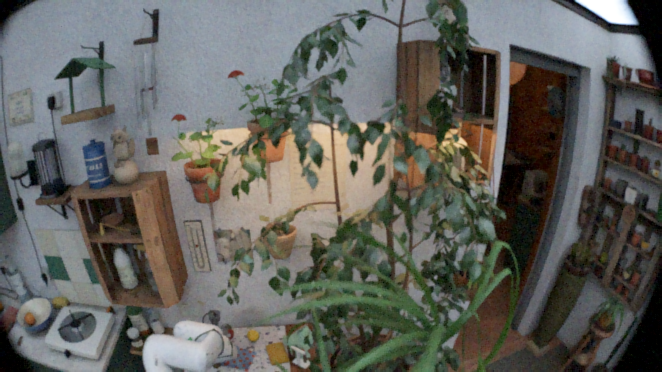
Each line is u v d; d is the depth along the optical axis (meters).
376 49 1.095
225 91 1.061
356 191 1.262
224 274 1.289
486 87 1.092
